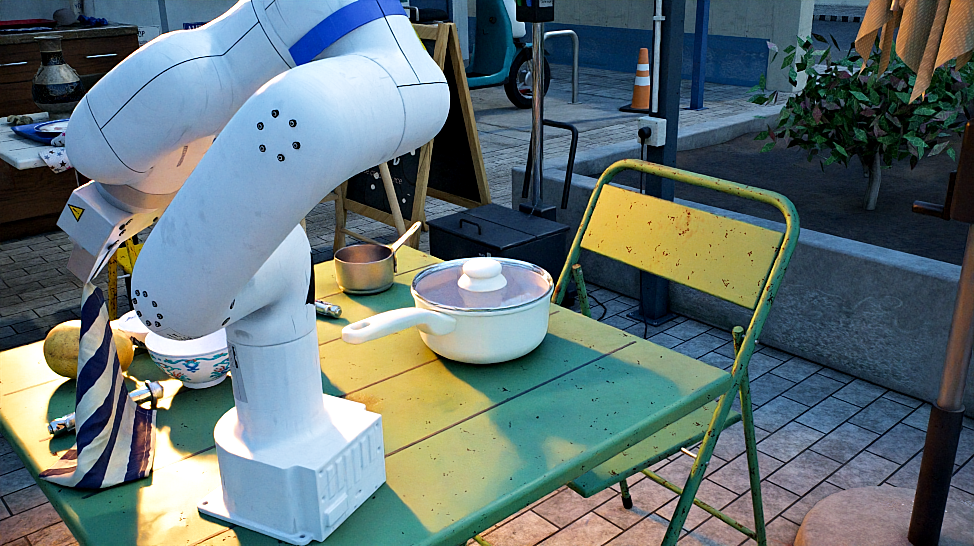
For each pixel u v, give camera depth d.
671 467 2.169
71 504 0.834
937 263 2.407
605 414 0.975
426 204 4.386
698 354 2.755
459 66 3.220
